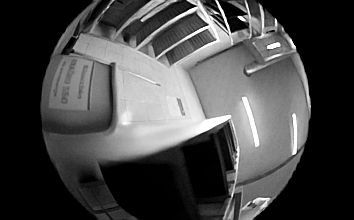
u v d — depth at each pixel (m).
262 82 1.835
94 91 0.352
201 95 2.734
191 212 0.126
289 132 1.232
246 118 2.073
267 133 1.707
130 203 0.243
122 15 0.842
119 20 0.910
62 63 0.183
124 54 1.050
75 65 0.262
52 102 0.144
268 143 1.648
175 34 1.399
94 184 0.332
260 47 1.451
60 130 0.199
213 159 0.394
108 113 0.405
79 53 0.414
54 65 0.131
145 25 1.193
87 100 0.314
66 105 0.216
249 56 1.989
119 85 0.880
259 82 1.885
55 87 0.158
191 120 1.868
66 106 0.216
